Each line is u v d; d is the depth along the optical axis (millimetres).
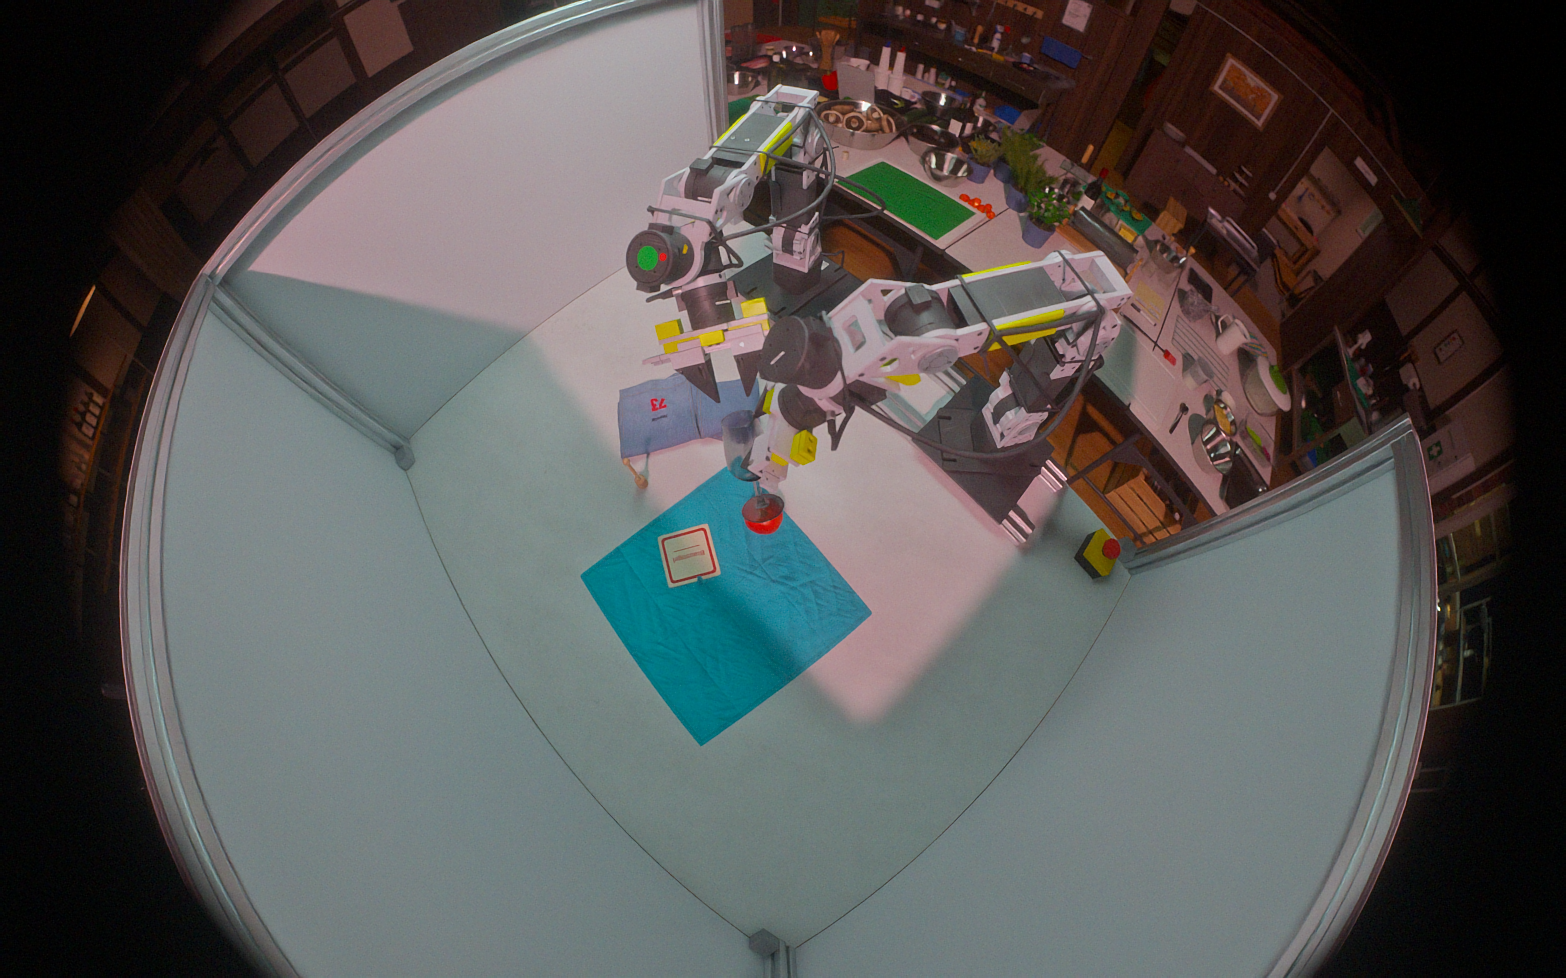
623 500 778
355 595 396
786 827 574
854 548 759
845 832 571
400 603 494
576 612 698
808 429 523
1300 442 1734
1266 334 2511
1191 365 1215
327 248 391
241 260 247
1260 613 327
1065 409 360
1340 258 1911
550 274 851
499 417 836
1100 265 362
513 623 681
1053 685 665
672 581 724
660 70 622
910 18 2484
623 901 384
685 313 942
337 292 458
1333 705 139
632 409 842
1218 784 220
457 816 297
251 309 308
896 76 1742
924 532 772
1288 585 299
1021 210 1438
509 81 443
